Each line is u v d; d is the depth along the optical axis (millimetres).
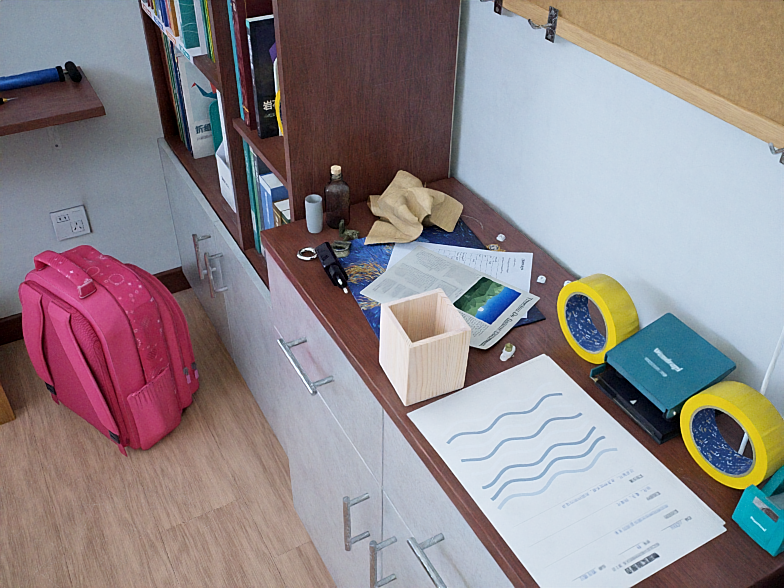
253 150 1436
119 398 1733
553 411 926
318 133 1184
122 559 1633
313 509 1497
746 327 905
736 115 809
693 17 827
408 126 1262
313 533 1564
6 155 1877
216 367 2086
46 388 2018
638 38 903
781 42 746
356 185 1277
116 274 1672
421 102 1248
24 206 1970
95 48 1841
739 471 827
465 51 1247
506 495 830
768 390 904
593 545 784
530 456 872
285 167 1300
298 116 1150
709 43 819
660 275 1005
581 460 869
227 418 1944
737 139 838
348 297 1092
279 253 1172
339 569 1454
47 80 1742
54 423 1924
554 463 865
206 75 1490
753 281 876
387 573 1173
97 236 2117
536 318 1056
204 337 2179
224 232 1683
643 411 909
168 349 1804
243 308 1701
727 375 882
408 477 960
